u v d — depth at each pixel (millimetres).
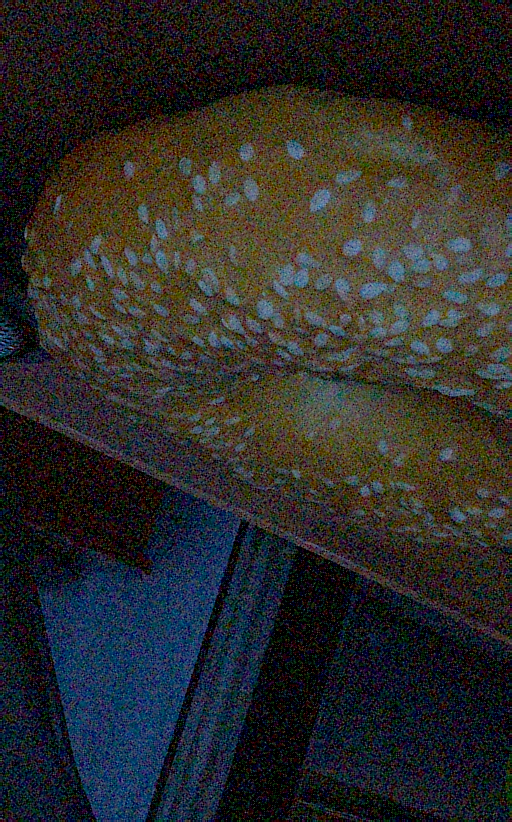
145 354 146
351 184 121
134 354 147
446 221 120
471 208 120
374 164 122
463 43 120
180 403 165
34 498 1541
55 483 1557
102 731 1652
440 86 128
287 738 1587
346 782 2044
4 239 194
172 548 1704
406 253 121
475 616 367
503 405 138
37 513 1528
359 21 122
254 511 328
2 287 179
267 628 1575
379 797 3015
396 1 117
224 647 1542
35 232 151
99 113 155
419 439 168
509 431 152
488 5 114
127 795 1545
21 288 179
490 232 120
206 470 304
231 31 130
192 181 128
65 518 1561
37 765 125
